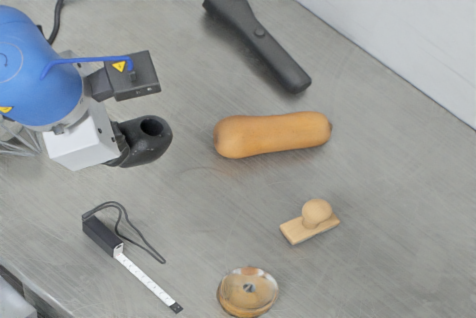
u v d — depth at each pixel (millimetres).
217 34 1601
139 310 1478
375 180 1539
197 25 1605
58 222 1512
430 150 1554
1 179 1529
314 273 1497
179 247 1505
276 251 1506
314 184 1536
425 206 1529
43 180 1530
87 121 1211
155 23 1605
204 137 1553
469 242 1515
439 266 1504
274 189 1532
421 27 1478
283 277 1495
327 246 1509
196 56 1590
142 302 1481
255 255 1503
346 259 1504
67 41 1594
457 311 1485
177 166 1540
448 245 1513
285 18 1611
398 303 1487
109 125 1255
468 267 1504
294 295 1488
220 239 1509
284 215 1521
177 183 1532
